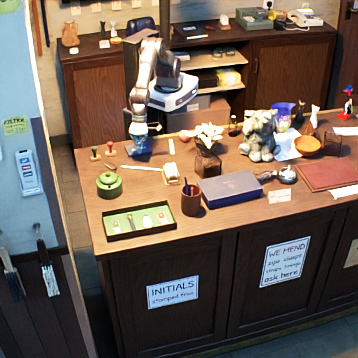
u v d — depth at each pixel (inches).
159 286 72.90
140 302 74.10
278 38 128.67
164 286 73.23
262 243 73.61
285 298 85.49
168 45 92.03
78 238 115.95
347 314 96.04
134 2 125.24
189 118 140.71
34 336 68.56
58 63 131.65
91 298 101.51
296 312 88.96
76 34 120.16
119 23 129.69
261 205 70.91
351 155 80.97
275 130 77.61
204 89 135.63
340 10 135.84
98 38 125.35
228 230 67.49
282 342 92.20
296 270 80.90
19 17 40.71
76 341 71.95
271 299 84.26
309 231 75.31
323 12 144.79
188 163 79.18
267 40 128.00
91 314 98.11
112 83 123.52
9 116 46.43
